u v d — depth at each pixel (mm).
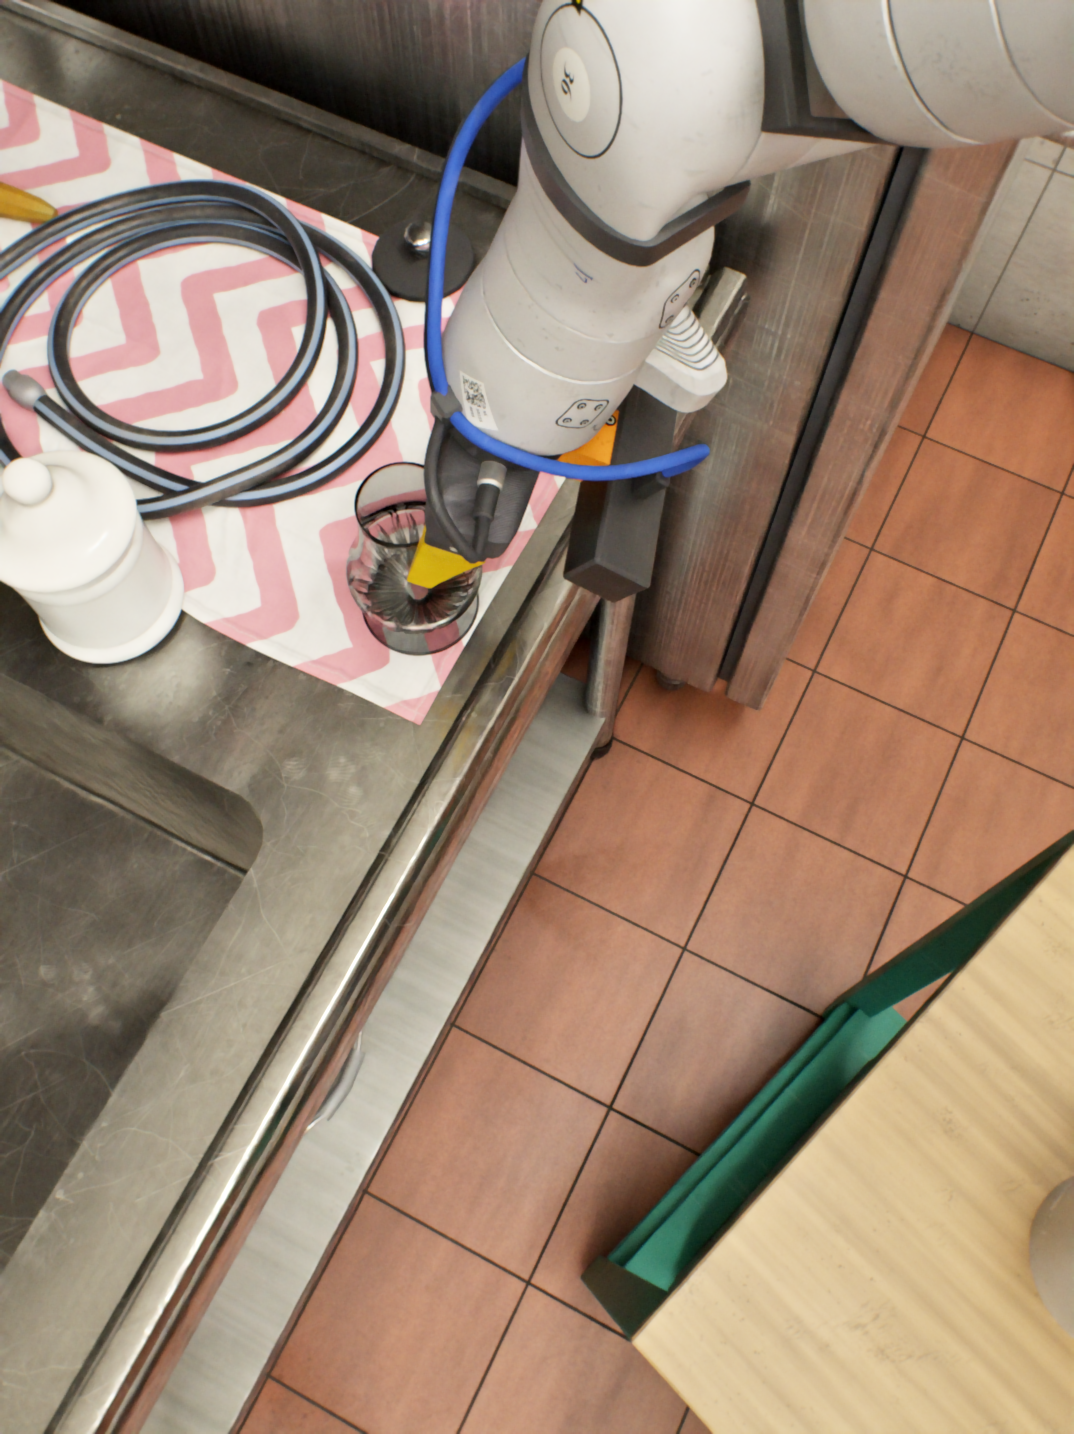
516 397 461
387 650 714
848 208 752
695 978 1442
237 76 868
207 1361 1166
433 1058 1406
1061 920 720
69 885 948
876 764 1542
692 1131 1378
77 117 866
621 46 312
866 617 1618
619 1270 987
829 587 1634
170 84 879
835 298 819
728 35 311
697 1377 631
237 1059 629
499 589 730
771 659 1295
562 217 378
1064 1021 699
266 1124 607
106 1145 614
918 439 1721
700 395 511
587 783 1530
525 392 458
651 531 534
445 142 866
